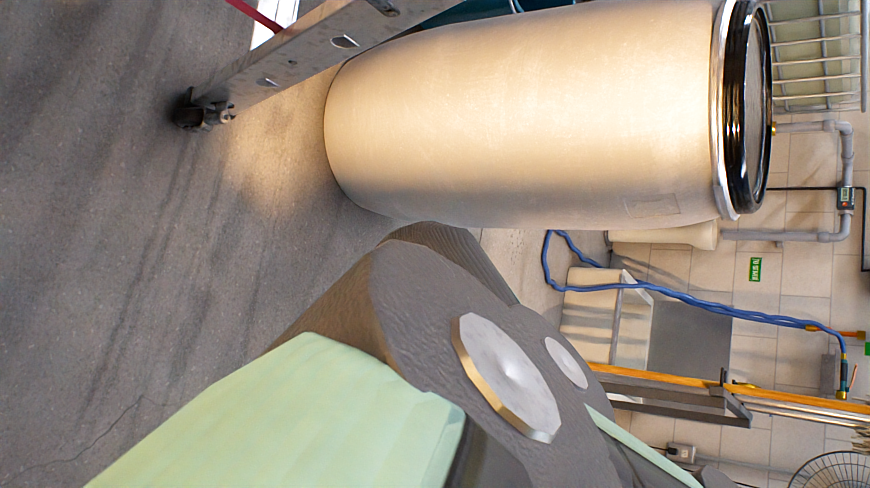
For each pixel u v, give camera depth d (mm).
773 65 2925
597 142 1339
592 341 3006
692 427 3224
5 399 1112
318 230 1732
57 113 1171
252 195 1544
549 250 2982
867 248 3103
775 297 3225
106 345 1257
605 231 3578
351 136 1657
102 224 1245
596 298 3058
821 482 2555
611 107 1311
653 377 2158
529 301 2820
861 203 3172
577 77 1345
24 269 1132
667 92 1269
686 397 2041
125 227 1283
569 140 1364
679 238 3415
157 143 1336
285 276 1638
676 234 3418
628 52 1308
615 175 1355
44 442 1167
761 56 1482
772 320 3090
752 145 1408
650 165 1316
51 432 1176
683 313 3404
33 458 1152
